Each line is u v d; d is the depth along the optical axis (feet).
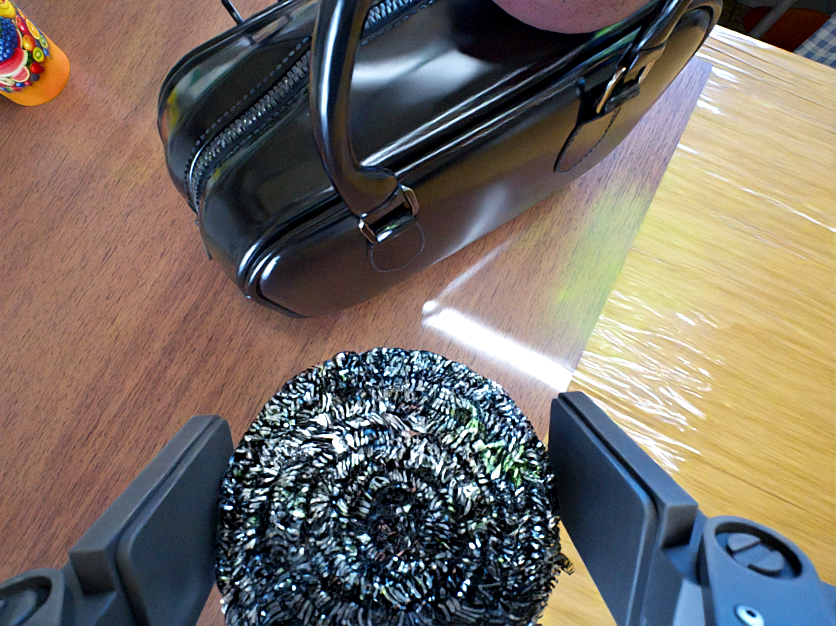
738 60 1.081
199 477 0.257
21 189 1.106
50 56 1.095
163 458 0.246
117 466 0.975
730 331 0.969
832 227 0.998
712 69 1.081
